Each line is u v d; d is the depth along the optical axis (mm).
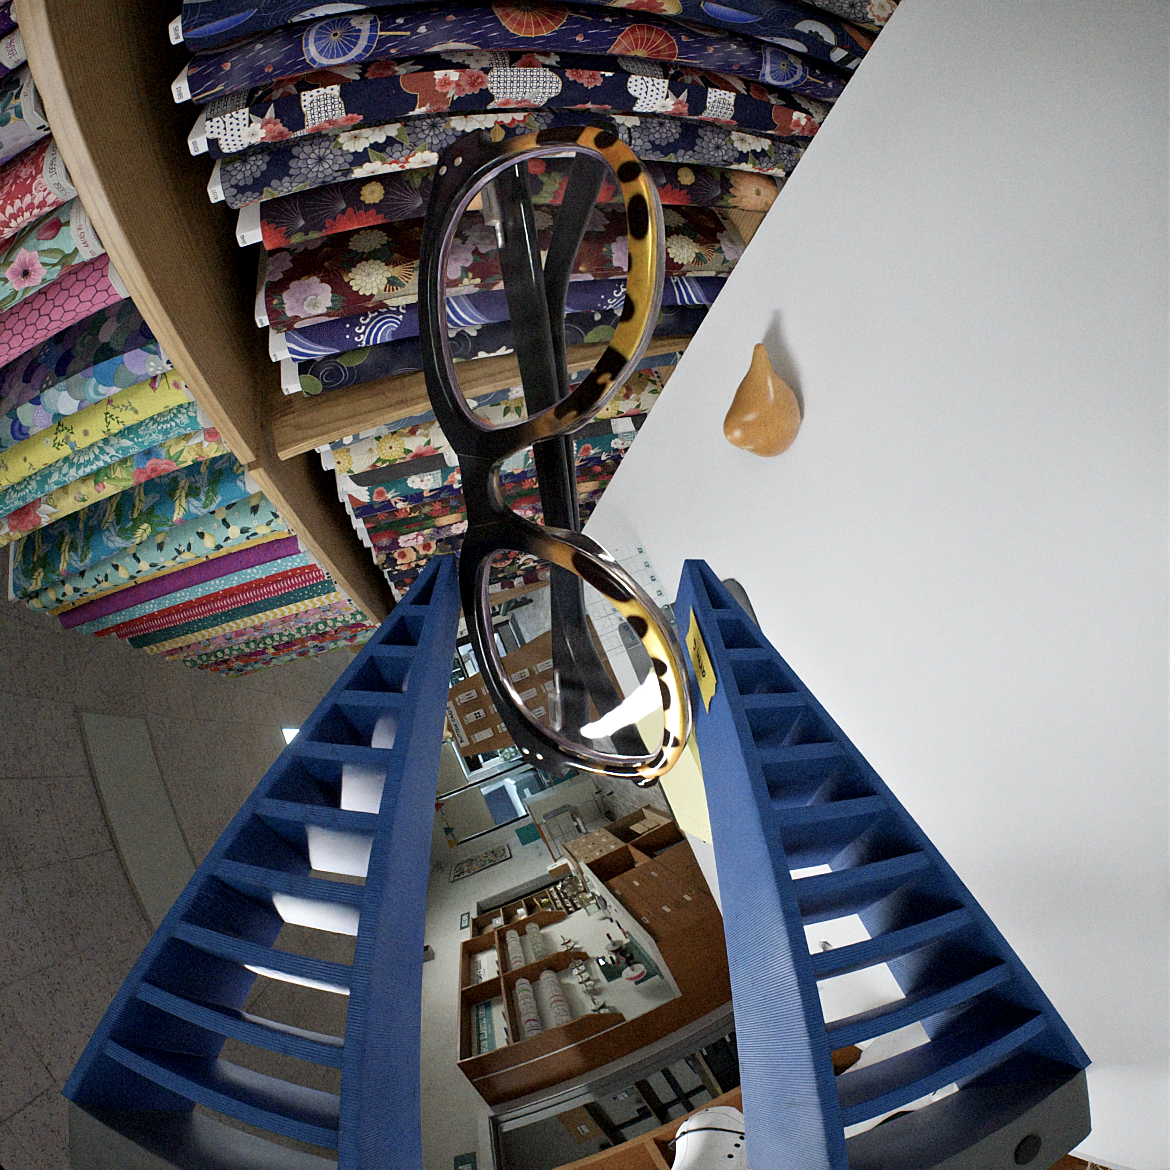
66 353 306
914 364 315
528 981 2583
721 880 72
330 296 441
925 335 296
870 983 594
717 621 92
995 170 183
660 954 2110
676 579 804
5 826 743
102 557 557
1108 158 111
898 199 258
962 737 376
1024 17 89
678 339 713
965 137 186
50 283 209
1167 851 176
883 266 300
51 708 1218
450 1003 2962
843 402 395
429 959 3871
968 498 315
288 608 1074
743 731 72
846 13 216
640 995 2169
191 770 2195
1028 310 215
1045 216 171
